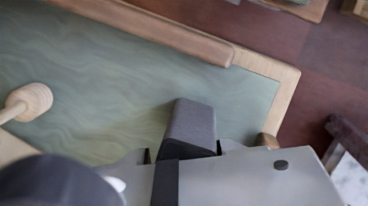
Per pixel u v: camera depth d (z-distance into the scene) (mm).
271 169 179
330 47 1058
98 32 296
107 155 312
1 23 291
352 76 1074
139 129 310
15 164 76
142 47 300
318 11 601
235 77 308
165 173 178
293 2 578
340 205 154
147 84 305
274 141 299
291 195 161
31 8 291
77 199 71
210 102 310
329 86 1074
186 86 307
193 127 242
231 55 281
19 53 295
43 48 296
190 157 213
